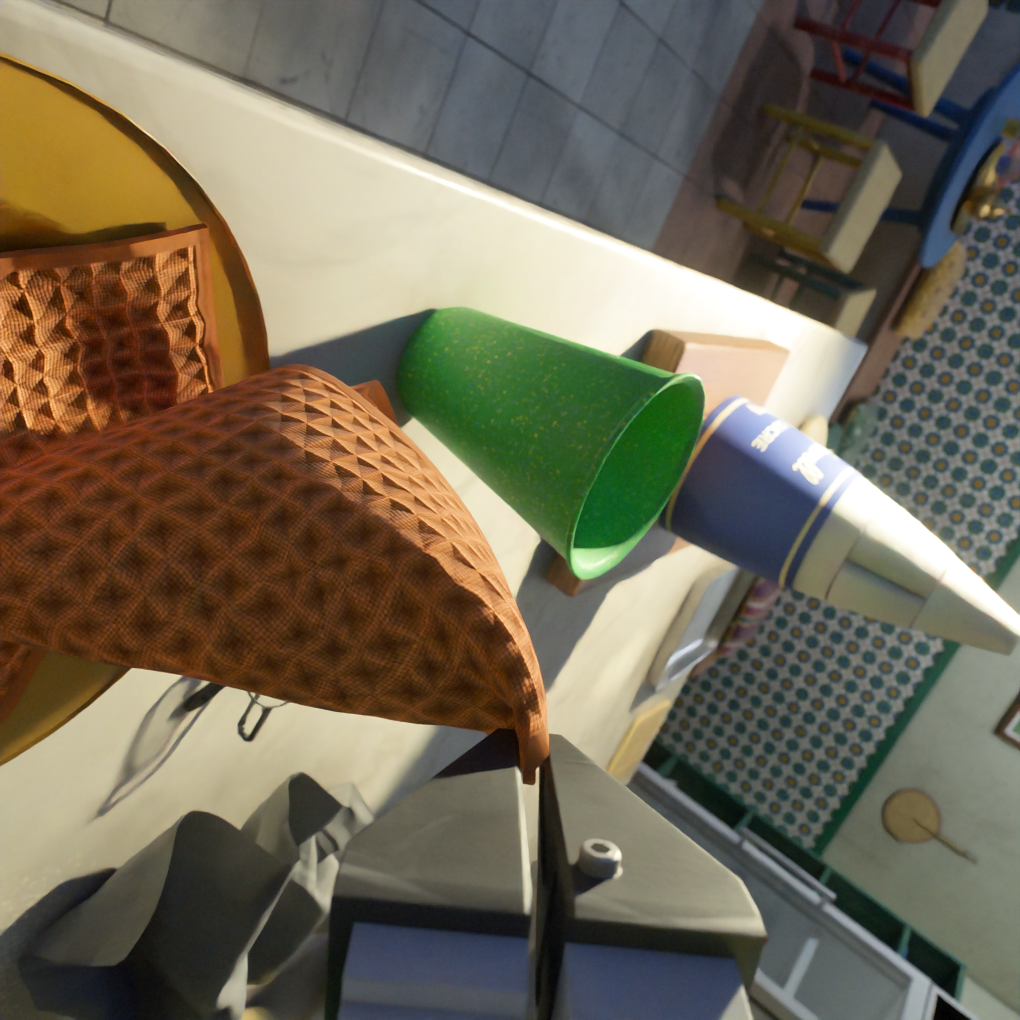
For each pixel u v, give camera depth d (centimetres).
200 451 19.2
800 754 417.4
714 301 58.3
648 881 12.3
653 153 211.7
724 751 437.0
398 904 11.3
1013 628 54.9
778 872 292.2
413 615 17.2
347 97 133.1
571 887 11.9
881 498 58.5
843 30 229.0
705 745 442.0
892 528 56.9
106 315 22.7
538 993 13.7
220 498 18.2
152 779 36.4
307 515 18.0
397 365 35.3
